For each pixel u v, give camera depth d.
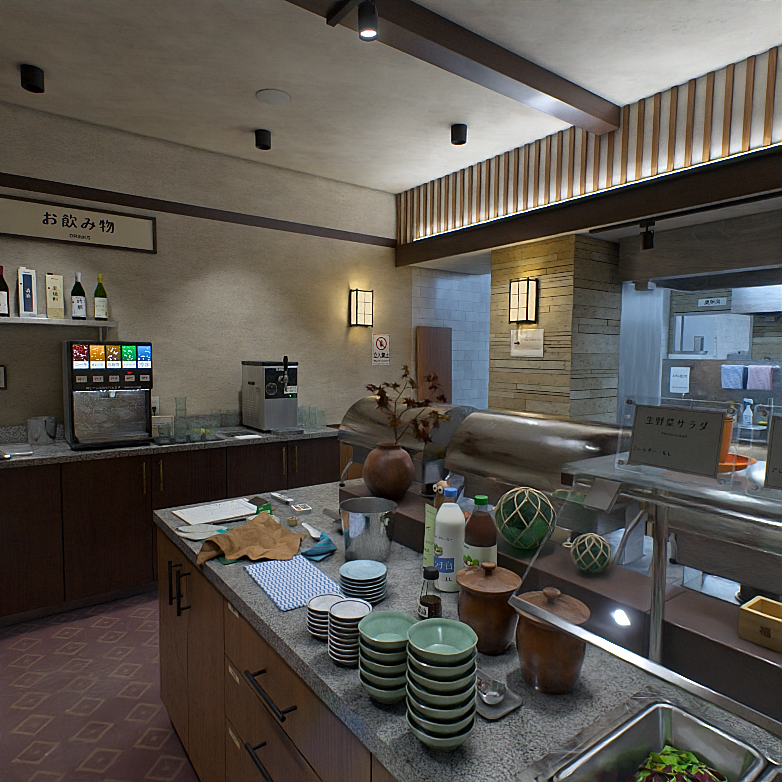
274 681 1.220
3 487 2.759
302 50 2.572
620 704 0.950
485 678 1.014
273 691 1.227
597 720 0.908
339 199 4.521
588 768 0.815
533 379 3.938
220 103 3.127
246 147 3.791
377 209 4.755
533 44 2.506
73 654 2.609
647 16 2.299
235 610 1.408
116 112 3.265
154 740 2.038
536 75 2.680
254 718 1.326
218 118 3.327
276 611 1.279
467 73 2.535
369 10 1.902
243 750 1.395
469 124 3.376
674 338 7.879
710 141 2.762
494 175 3.916
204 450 3.355
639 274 3.666
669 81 2.838
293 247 4.300
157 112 3.256
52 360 3.379
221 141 3.689
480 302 5.588
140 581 3.180
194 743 1.758
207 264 3.907
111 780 1.850
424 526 1.638
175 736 2.059
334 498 2.272
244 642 1.365
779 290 6.102
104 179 3.487
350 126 3.422
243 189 4.030
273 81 2.867
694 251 3.378
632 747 0.886
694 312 7.645
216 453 3.401
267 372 3.726
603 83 2.860
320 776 1.055
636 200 3.068
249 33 2.441
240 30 2.420
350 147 3.769
